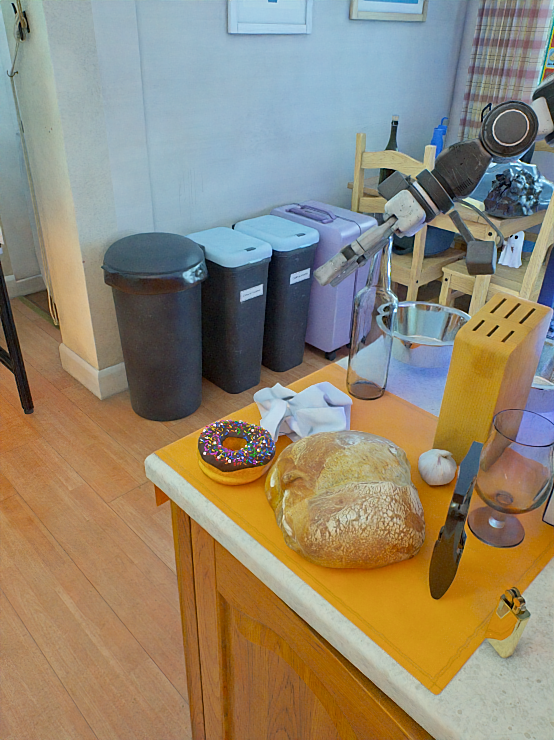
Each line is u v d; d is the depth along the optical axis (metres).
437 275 2.858
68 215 2.175
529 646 0.578
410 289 2.749
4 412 2.433
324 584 0.634
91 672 1.484
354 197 2.790
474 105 3.336
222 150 2.523
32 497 2.012
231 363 2.500
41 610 1.633
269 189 2.800
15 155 3.119
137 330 2.179
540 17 2.935
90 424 2.377
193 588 0.894
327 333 2.768
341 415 0.852
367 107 3.050
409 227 0.548
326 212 2.620
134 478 2.108
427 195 0.545
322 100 2.812
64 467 2.149
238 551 0.693
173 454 0.813
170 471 0.786
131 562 1.785
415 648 0.572
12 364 2.313
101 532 1.885
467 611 0.609
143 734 1.359
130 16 1.995
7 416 2.410
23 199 3.236
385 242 0.598
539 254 2.400
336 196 3.155
